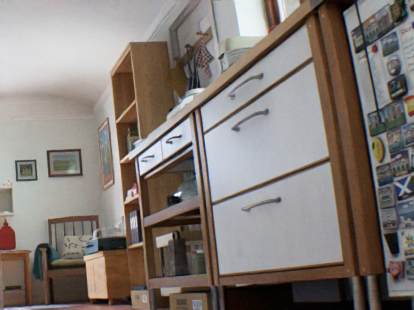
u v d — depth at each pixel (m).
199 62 4.369
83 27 5.948
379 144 1.543
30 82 7.433
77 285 7.482
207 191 2.667
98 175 7.822
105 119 7.318
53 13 5.601
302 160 1.905
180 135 2.982
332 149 1.726
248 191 2.290
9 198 7.637
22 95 7.891
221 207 2.540
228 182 2.466
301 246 1.918
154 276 3.567
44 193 7.698
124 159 5.447
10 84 7.452
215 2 4.147
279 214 2.059
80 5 5.475
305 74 1.868
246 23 3.829
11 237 7.471
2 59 6.630
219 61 4.106
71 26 5.911
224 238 2.516
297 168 1.937
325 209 1.779
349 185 1.646
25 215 7.611
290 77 1.959
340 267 1.697
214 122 2.586
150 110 4.988
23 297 7.379
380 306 1.546
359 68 1.632
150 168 3.482
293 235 1.967
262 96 2.157
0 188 7.477
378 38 1.538
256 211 2.229
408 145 1.431
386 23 1.500
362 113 1.676
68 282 7.479
